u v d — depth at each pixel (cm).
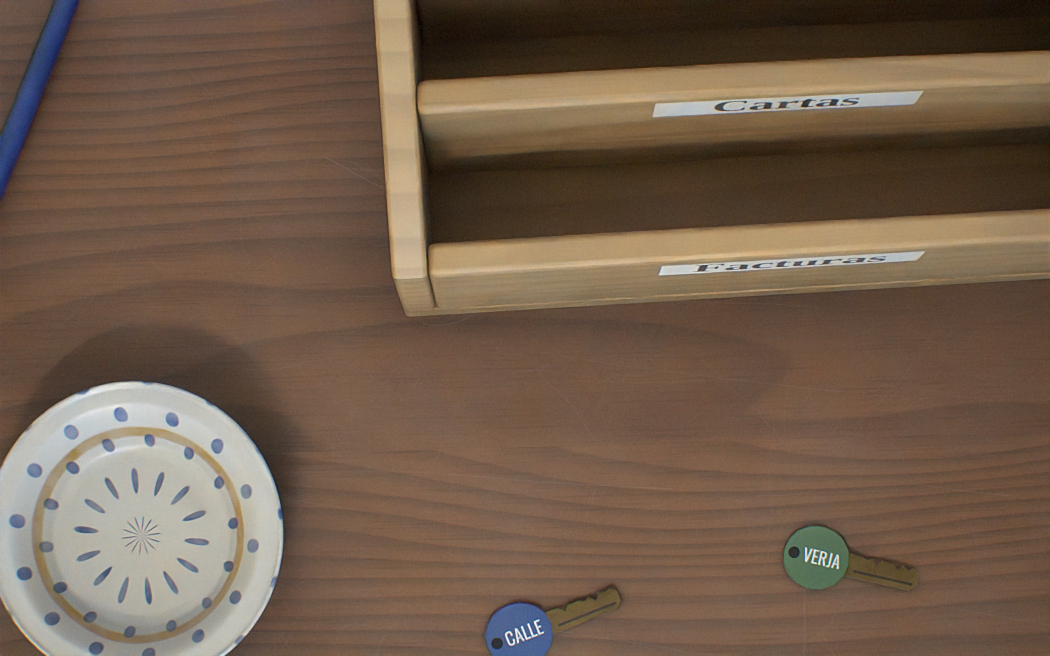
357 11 72.1
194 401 67.2
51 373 69.7
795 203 69.7
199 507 68.3
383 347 70.0
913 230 63.1
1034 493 69.2
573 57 70.6
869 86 61.7
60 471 67.8
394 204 62.2
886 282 69.3
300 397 69.6
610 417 69.6
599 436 69.5
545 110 62.0
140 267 70.4
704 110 63.0
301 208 70.8
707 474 69.2
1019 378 69.9
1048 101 64.1
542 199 69.7
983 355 70.0
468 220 69.6
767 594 68.5
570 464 69.3
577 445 69.4
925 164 70.0
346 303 70.2
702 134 66.2
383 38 61.0
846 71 61.8
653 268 63.7
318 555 68.7
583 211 69.6
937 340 70.1
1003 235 63.1
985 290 70.4
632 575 68.6
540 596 68.5
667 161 70.0
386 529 68.9
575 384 69.8
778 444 69.4
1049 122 67.0
